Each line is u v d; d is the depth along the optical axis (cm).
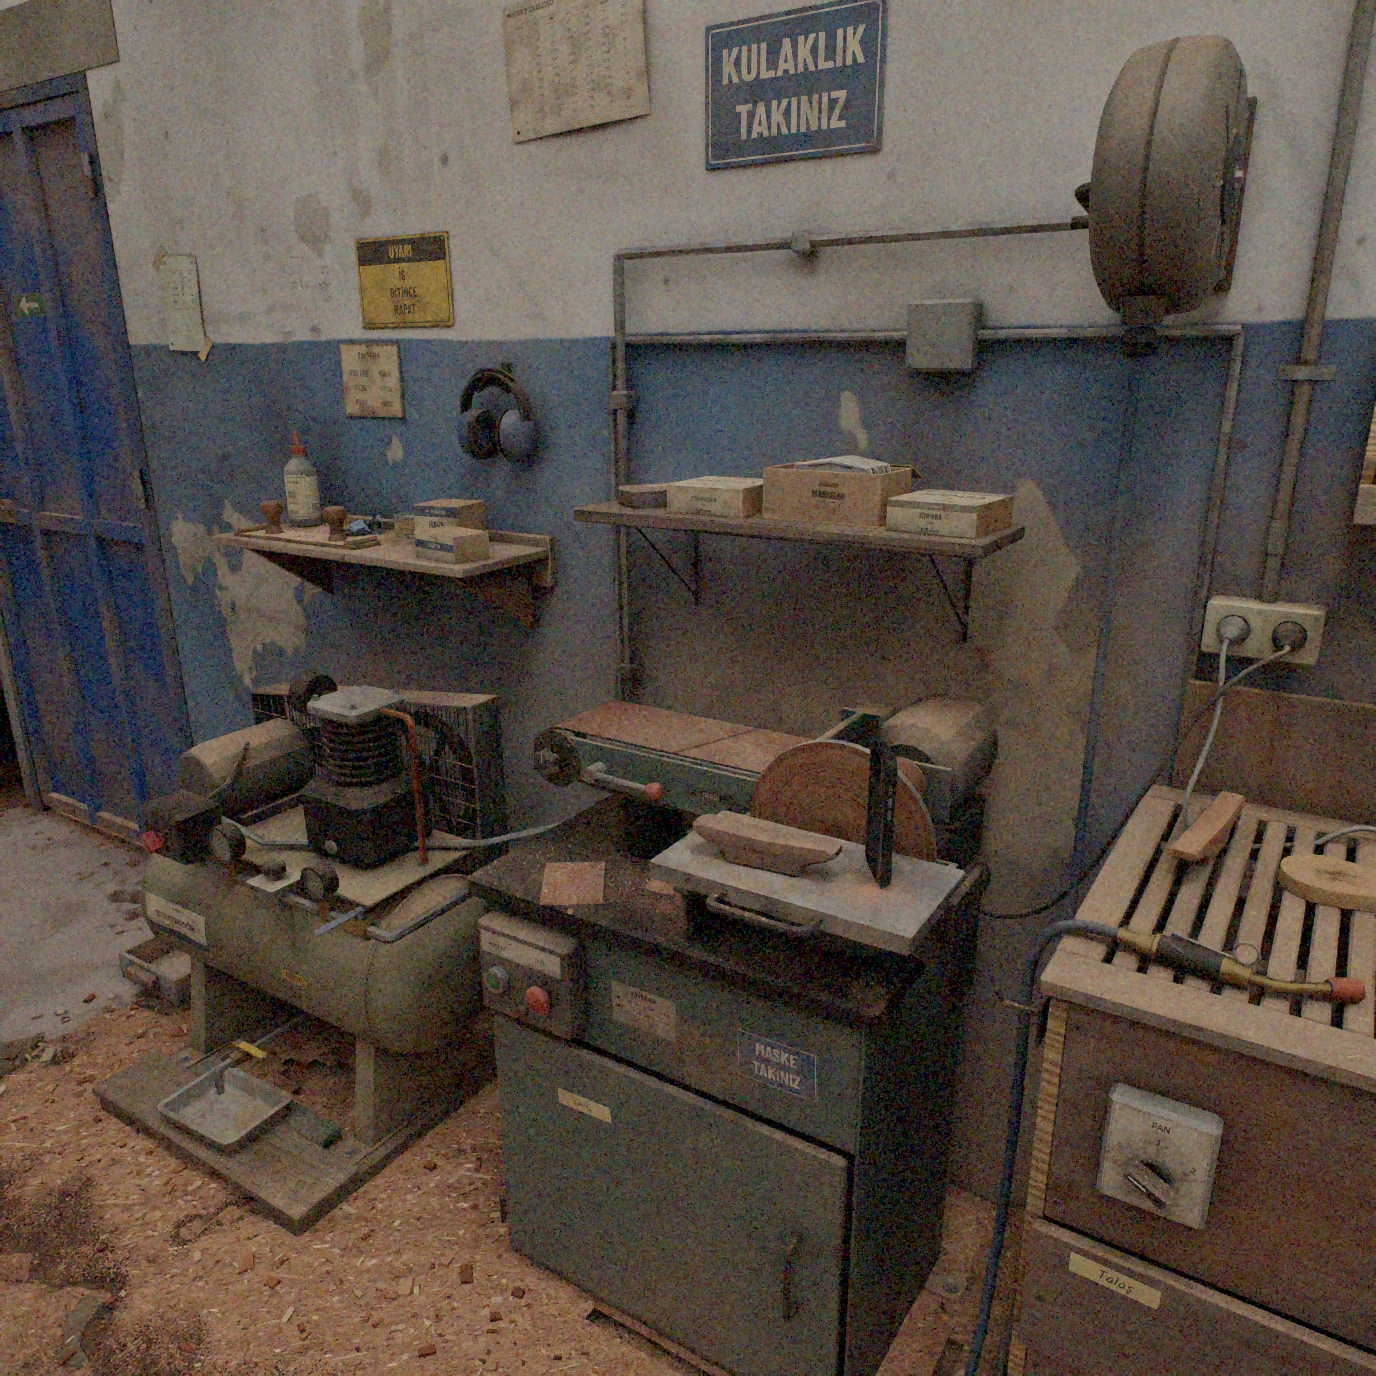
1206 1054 99.2
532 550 202.1
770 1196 140.8
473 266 199.5
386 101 200.4
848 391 165.8
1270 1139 98.0
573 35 174.4
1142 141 109.0
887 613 172.1
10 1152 204.5
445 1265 176.4
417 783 188.5
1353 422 131.4
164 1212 188.8
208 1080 210.1
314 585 239.5
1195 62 108.2
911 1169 155.7
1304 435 134.5
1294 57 125.1
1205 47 109.2
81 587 313.3
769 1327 147.6
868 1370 153.4
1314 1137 95.8
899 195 153.8
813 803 131.7
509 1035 162.1
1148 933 108.0
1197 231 111.4
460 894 180.9
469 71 188.5
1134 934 108.4
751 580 184.5
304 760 218.0
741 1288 148.6
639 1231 157.5
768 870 122.6
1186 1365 106.9
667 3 165.3
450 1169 197.8
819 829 132.2
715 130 166.0
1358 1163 94.3
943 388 157.7
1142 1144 101.8
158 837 190.2
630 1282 161.9
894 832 126.4
